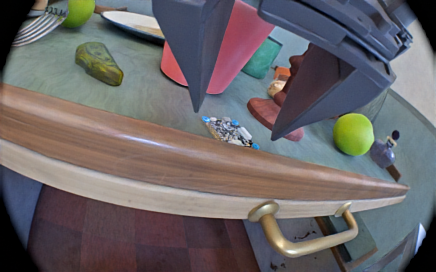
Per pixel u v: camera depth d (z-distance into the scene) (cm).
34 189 52.1
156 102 15.2
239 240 95.5
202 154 8.7
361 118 25.1
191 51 8.2
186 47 8.1
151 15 57.3
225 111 19.6
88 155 7.3
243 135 16.8
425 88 56.6
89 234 61.8
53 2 15.0
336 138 27.6
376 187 17.8
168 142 8.1
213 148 9.1
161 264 68.0
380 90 6.3
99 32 23.9
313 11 5.0
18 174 38.2
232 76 20.8
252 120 20.9
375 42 5.3
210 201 10.8
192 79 10.0
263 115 21.2
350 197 16.3
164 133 8.3
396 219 60.6
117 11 34.8
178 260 73.1
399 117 71.6
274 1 5.2
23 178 42.1
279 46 36.7
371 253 56.1
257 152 10.6
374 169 32.6
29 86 9.0
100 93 12.7
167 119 14.0
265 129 20.6
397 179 37.0
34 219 49.1
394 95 75.0
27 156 6.4
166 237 80.0
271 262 77.5
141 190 9.2
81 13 19.1
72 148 6.9
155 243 75.0
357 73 6.2
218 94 22.6
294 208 13.8
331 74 7.7
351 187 14.9
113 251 62.2
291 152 19.1
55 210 59.4
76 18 19.2
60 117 6.1
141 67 19.5
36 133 6.0
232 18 15.4
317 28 5.5
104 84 13.8
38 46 13.2
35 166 6.8
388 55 5.4
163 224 84.9
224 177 9.8
